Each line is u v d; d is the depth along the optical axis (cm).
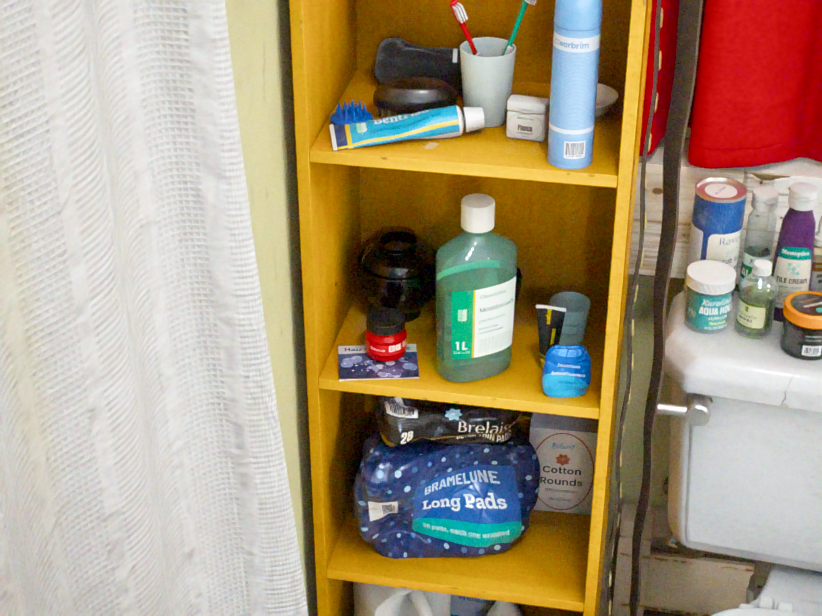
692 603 255.2
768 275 197.2
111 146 146.1
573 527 226.6
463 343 195.9
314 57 181.2
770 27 195.5
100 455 143.4
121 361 143.4
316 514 213.1
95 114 133.3
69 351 135.5
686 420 198.8
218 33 149.8
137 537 151.9
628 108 171.8
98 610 150.2
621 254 181.8
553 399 196.3
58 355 134.4
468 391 198.0
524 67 200.7
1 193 122.7
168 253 161.9
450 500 217.1
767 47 196.9
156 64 151.7
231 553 184.3
